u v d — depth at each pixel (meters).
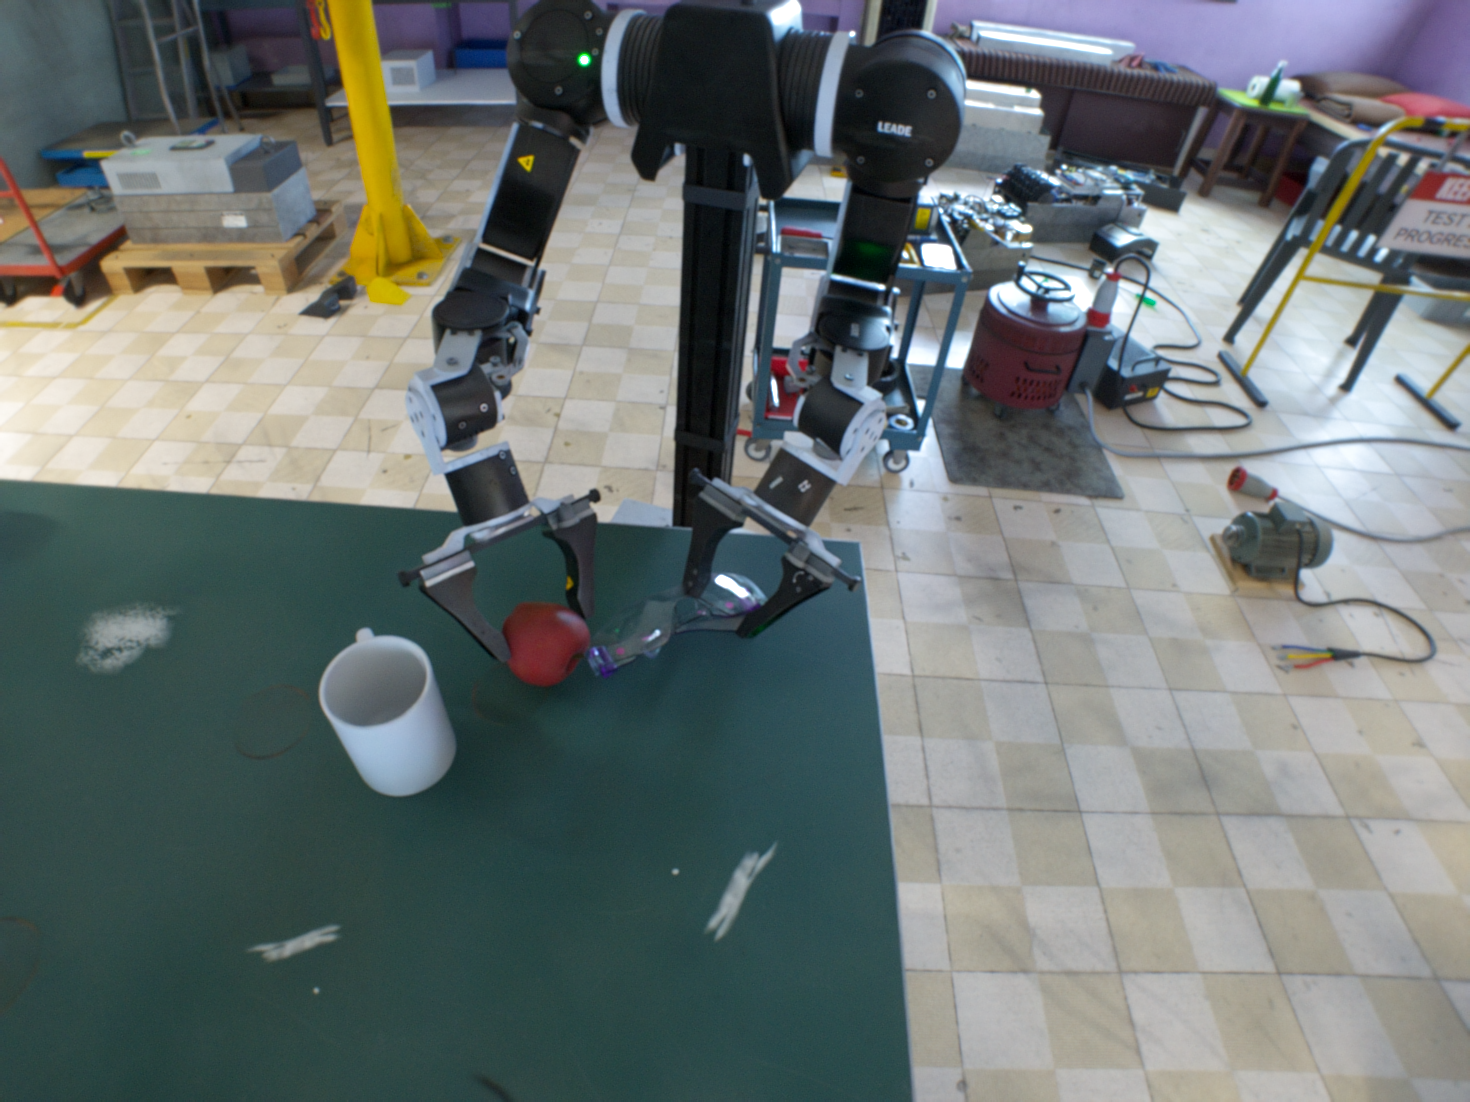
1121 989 1.167
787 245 1.760
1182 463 2.201
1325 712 1.566
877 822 0.557
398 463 2.069
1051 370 2.103
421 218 3.270
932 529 1.952
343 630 0.666
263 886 0.501
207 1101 0.406
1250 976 1.176
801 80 0.584
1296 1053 1.091
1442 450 2.335
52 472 2.008
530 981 0.470
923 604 1.771
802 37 0.586
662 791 0.571
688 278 0.759
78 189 3.140
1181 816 1.392
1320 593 1.831
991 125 3.832
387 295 2.681
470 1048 0.439
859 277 0.761
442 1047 0.438
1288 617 1.769
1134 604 1.788
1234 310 2.995
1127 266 3.228
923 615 1.748
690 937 0.495
